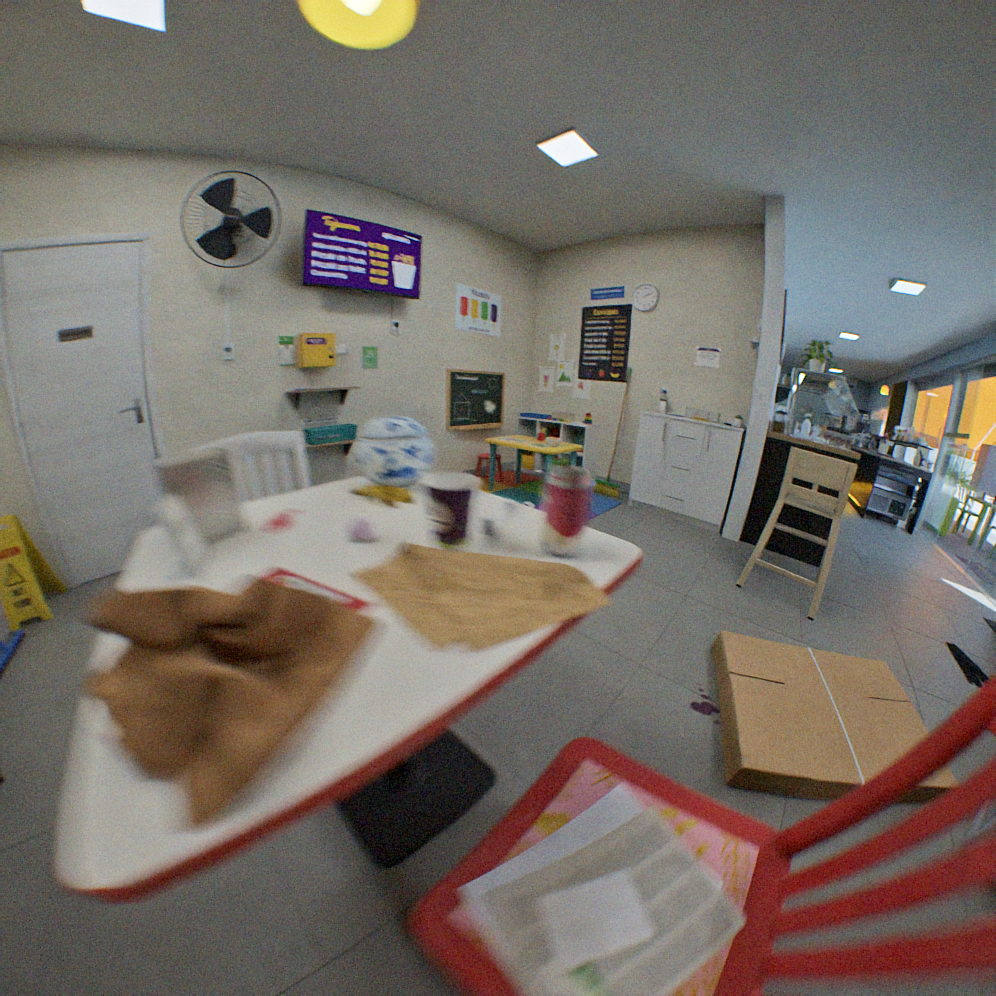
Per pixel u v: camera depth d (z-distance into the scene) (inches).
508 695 42.11
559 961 7.68
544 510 18.23
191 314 53.94
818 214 52.06
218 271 54.41
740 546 88.87
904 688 33.09
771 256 61.18
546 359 143.47
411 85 34.75
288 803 5.72
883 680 32.13
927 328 77.85
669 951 7.42
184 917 10.82
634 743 34.68
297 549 17.75
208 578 13.96
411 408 111.62
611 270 109.77
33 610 31.97
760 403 77.36
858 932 9.11
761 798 25.18
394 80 32.79
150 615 6.77
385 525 21.63
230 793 5.09
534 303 137.46
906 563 77.30
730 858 11.05
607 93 35.80
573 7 18.01
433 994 11.24
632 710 39.44
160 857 3.32
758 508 86.61
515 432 155.02
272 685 8.44
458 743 34.07
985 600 49.78
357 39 8.46
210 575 14.23
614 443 132.43
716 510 96.05
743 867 10.38
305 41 19.64
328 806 25.33
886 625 49.24
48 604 38.10
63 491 41.18
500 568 15.84
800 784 23.52
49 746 16.85
